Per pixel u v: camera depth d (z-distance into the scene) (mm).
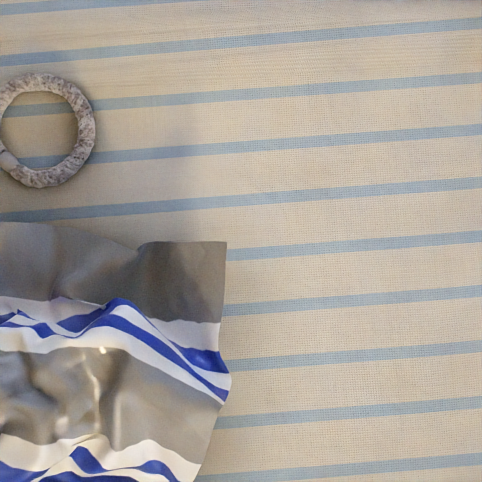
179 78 677
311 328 656
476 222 666
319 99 677
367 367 654
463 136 673
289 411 649
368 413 651
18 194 668
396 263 663
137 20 682
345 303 659
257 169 670
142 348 598
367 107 676
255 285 660
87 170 669
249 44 678
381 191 668
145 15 684
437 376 655
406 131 674
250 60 676
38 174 661
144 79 676
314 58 677
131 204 667
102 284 637
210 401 589
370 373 654
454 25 678
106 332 598
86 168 669
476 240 664
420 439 649
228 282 660
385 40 677
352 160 671
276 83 678
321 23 679
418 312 659
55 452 601
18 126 673
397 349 656
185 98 676
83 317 640
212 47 679
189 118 675
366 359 655
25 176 660
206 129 673
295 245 663
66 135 672
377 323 658
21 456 599
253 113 675
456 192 669
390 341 657
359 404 651
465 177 670
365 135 673
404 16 679
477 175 670
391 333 657
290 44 678
